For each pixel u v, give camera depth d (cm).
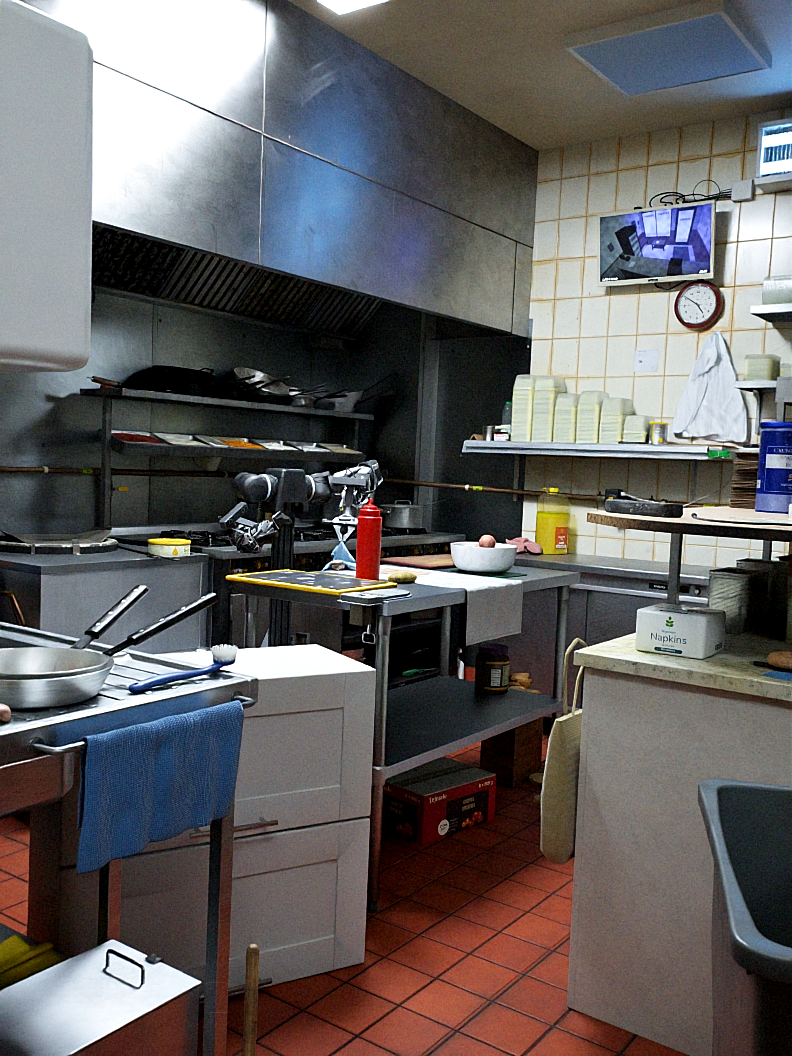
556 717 373.5
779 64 403.0
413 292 441.0
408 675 512.6
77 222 147.6
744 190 457.6
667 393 485.6
